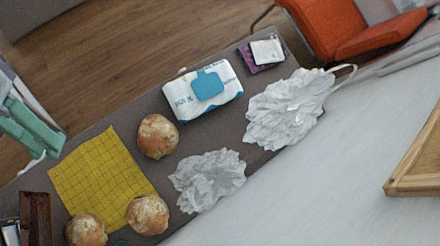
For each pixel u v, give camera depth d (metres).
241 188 0.718
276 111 0.650
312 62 1.919
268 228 0.434
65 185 0.605
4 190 0.542
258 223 0.473
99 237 0.571
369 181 0.370
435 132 0.330
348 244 0.278
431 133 0.335
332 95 1.102
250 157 0.782
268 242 0.393
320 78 0.685
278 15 1.884
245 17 1.786
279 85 0.738
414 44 0.731
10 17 1.051
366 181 0.375
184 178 0.712
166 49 1.572
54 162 0.604
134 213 0.603
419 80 0.583
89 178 0.624
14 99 0.262
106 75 1.435
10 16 1.045
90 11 1.444
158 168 0.693
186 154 0.723
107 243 0.619
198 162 0.730
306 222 0.382
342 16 1.428
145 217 0.602
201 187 0.723
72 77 1.367
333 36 1.377
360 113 0.673
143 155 0.685
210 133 0.753
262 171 0.748
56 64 1.342
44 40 1.329
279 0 1.386
